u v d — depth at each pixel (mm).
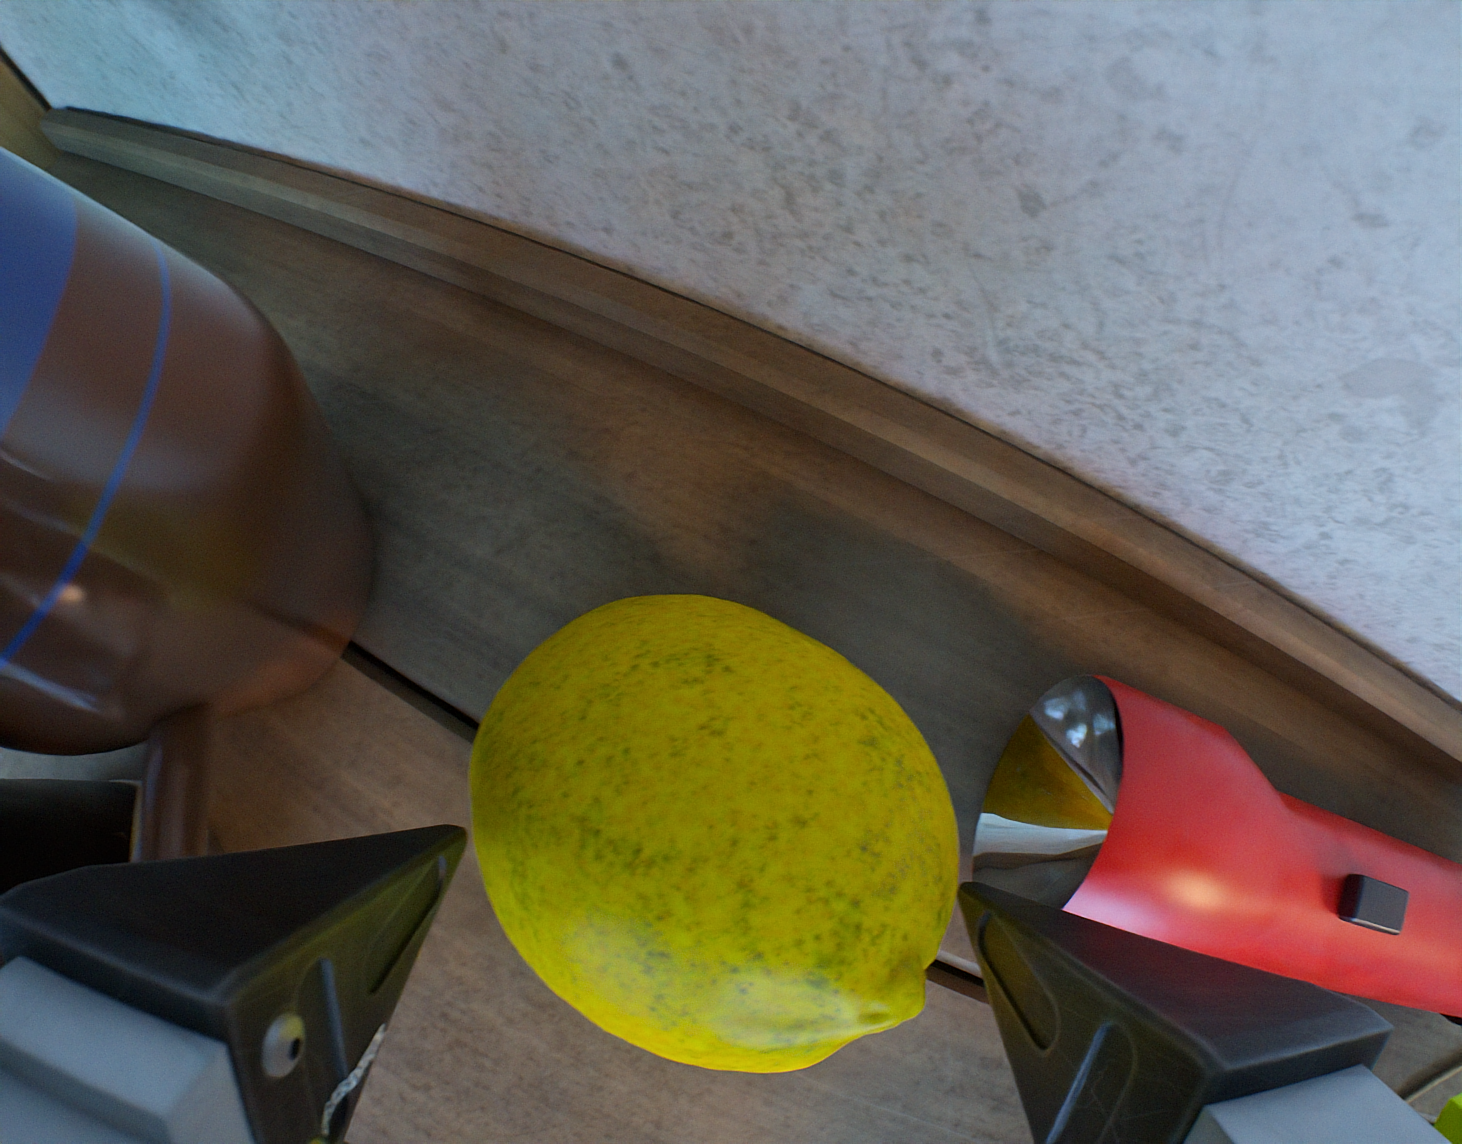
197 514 85
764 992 70
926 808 86
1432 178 58
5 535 58
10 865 80
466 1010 136
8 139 195
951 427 157
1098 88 76
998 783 152
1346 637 147
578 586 166
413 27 114
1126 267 101
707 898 71
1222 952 103
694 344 162
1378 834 118
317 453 118
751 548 170
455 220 171
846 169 112
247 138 183
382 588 164
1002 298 123
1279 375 101
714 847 73
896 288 135
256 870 58
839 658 105
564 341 185
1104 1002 60
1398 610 133
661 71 107
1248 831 99
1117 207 92
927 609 167
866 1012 70
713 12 91
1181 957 68
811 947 70
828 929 71
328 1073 51
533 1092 132
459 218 171
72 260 62
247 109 165
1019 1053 73
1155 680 164
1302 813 114
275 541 103
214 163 181
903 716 100
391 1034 133
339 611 142
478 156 151
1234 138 71
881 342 154
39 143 213
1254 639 151
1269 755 159
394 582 164
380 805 149
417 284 190
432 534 168
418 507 170
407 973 71
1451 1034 134
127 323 71
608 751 83
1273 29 56
